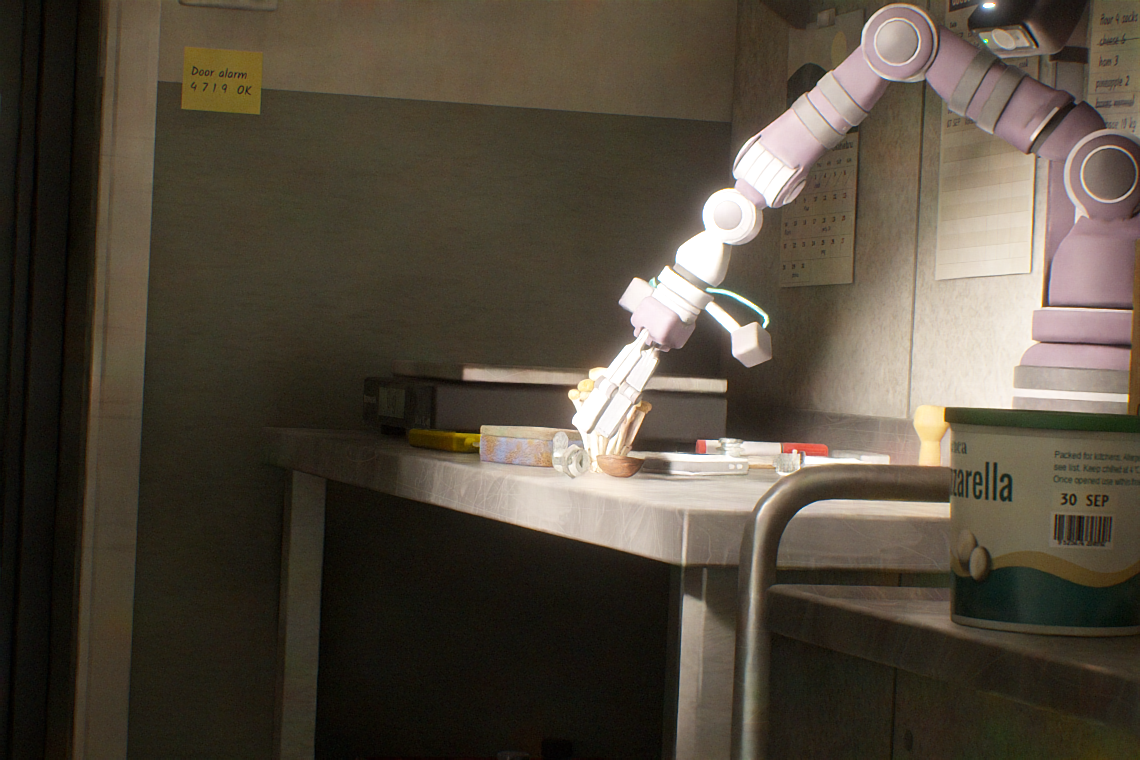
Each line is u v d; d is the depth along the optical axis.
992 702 2.855
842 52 3.263
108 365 3.377
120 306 3.379
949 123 2.994
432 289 3.503
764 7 3.500
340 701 3.484
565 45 3.543
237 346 3.438
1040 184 2.804
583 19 3.548
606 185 3.562
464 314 3.515
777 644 3.379
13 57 3.573
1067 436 1.774
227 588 3.442
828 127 2.356
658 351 2.430
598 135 3.558
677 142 3.587
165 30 3.404
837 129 2.360
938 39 2.326
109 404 3.379
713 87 3.598
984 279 2.910
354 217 3.474
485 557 3.531
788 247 3.389
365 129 3.475
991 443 1.793
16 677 3.534
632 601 3.586
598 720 3.577
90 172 3.410
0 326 3.577
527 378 3.101
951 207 2.981
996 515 1.792
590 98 3.554
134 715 3.414
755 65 3.520
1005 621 1.791
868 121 3.195
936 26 2.331
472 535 3.526
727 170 3.606
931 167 3.037
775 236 3.437
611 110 3.562
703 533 2.060
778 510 1.995
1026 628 1.785
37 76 3.552
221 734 3.444
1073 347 2.267
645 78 3.573
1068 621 1.781
